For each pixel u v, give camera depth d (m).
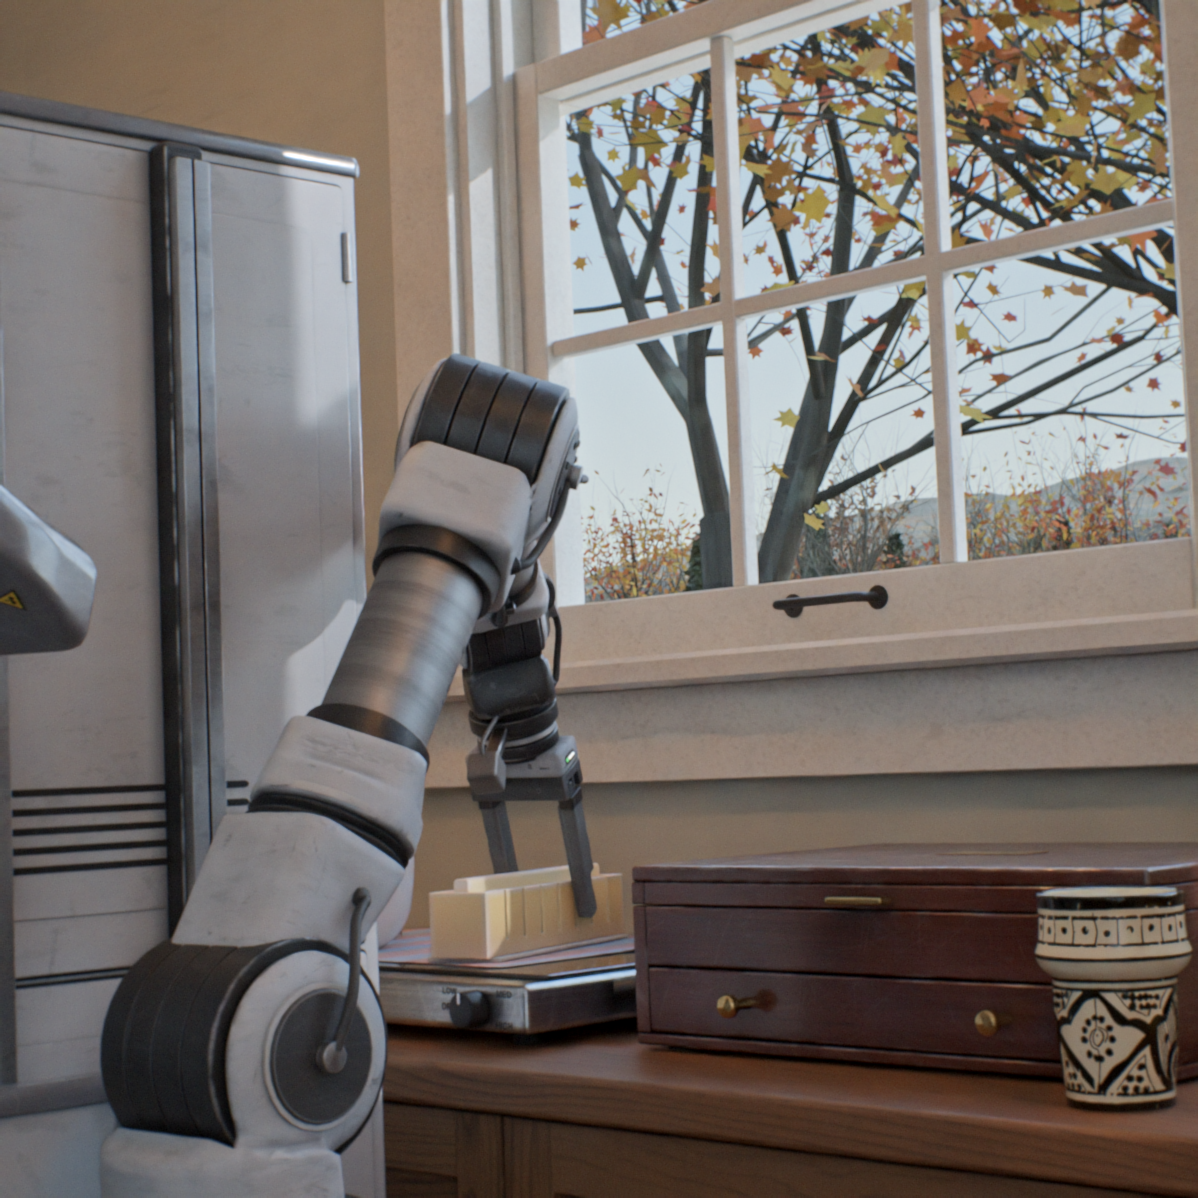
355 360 1.463
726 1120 1.318
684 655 1.969
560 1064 1.466
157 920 1.325
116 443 1.330
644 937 1.521
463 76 2.258
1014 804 1.774
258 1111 1.098
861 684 1.863
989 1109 1.216
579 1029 1.653
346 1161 1.403
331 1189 1.108
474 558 1.294
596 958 1.675
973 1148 1.194
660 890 1.512
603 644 2.183
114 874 1.306
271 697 1.391
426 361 2.262
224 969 1.120
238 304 1.397
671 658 1.978
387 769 1.200
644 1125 1.364
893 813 1.858
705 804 2.005
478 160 2.260
